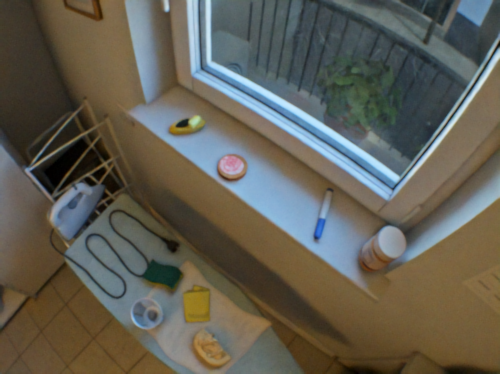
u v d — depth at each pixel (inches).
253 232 38.40
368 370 49.89
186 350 30.83
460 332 21.10
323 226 26.13
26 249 50.06
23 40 40.83
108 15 24.44
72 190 35.19
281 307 58.20
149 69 29.82
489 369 20.66
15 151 50.05
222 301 34.17
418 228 23.21
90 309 62.34
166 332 31.73
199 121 30.73
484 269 14.87
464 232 14.71
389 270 23.79
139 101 33.96
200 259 36.74
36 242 52.07
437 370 28.31
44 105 55.62
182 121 30.80
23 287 53.83
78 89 50.01
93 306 62.83
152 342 30.96
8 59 40.34
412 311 25.04
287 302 52.28
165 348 30.70
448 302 19.95
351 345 46.80
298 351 61.11
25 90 48.60
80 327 59.63
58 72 53.21
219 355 29.41
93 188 38.92
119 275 34.58
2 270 45.44
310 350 61.25
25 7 36.25
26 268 52.38
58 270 66.20
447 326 22.16
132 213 39.20
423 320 24.64
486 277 15.03
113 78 34.55
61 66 48.45
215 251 60.24
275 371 30.10
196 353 30.74
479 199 13.85
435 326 23.72
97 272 34.63
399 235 21.69
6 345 52.65
